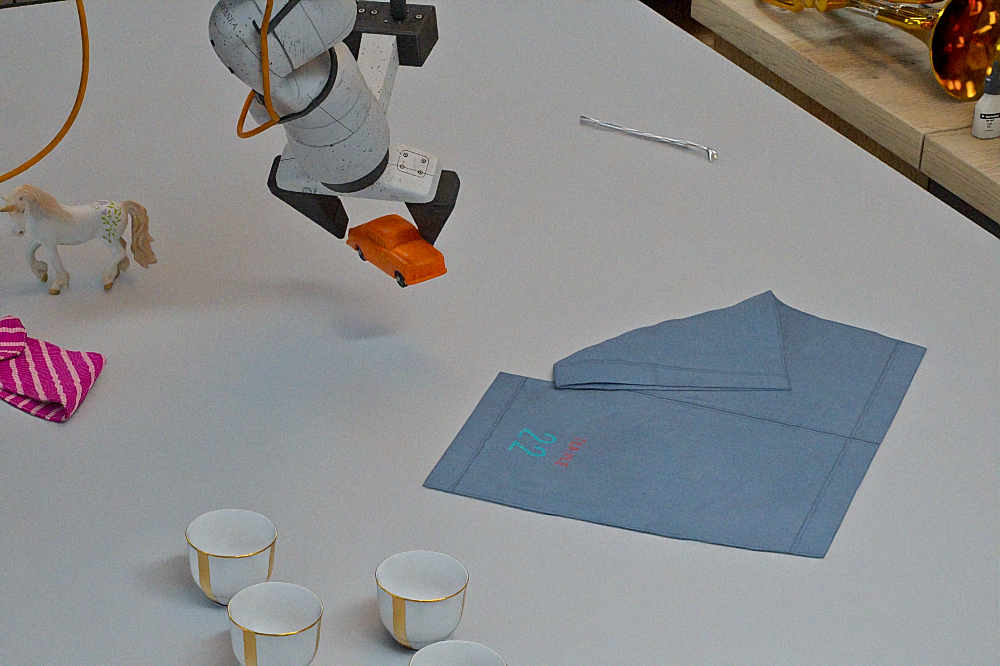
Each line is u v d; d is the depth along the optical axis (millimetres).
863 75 2646
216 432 1988
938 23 2668
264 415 2015
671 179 2452
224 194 2376
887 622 1796
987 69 2620
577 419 2026
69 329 2127
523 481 1939
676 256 2303
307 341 2128
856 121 2619
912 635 1783
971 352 2164
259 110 1989
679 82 2673
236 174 2417
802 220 2384
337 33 1823
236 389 2050
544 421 2021
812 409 2059
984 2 2602
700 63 2723
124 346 2105
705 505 1920
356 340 2133
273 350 2111
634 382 2077
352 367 2091
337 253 2277
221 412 2016
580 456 1976
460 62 2694
